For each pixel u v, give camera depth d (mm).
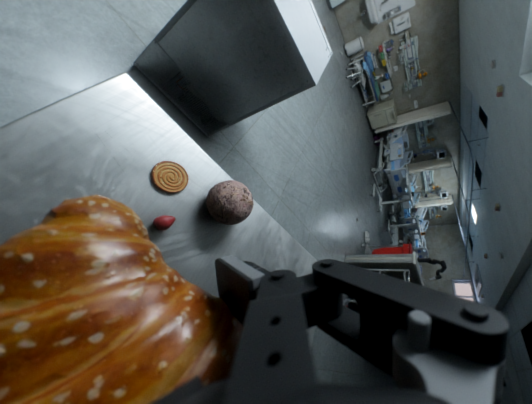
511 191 2827
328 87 3293
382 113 5226
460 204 7638
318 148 2672
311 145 2511
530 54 1968
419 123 5667
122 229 70
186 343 62
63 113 227
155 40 836
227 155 1398
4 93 607
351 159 3852
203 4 707
